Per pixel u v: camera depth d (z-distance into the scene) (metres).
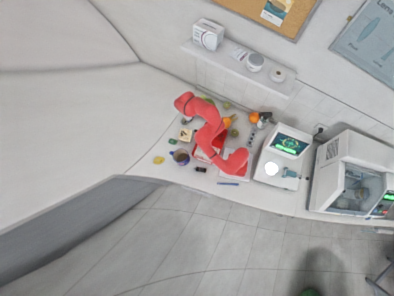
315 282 1.448
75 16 0.729
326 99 1.014
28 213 0.608
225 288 1.181
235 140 1.072
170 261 1.131
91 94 0.798
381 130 1.185
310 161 1.275
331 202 0.896
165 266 1.117
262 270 1.310
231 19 0.693
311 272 1.471
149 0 0.658
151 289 1.076
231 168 0.712
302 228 1.688
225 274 1.205
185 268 1.142
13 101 0.724
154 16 0.712
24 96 0.738
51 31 0.732
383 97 0.943
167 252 1.140
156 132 0.823
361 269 1.714
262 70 0.774
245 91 1.062
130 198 1.001
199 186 0.800
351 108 1.044
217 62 0.666
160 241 1.148
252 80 0.714
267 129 1.245
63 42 0.762
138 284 1.069
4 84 0.745
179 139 0.872
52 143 0.685
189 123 0.956
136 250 1.106
